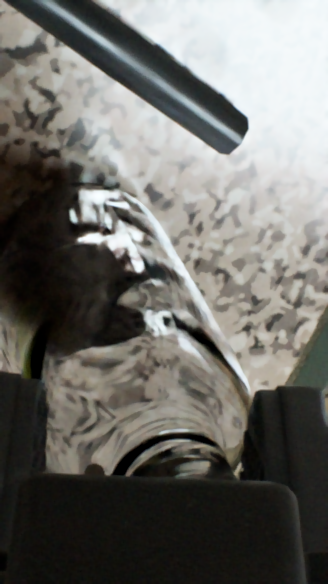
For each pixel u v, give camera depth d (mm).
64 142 293
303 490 202
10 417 214
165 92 283
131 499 155
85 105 291
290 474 206
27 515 152
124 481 158
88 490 156
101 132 294
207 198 307
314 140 307
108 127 294
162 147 299
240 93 298
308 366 1430
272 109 302
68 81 288
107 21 275
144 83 281
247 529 152
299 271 320
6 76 284
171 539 150
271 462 209
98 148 296
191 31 290
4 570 191
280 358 329
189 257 312
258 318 323
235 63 295
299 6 293
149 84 282
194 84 286
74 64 287
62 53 285
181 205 306
